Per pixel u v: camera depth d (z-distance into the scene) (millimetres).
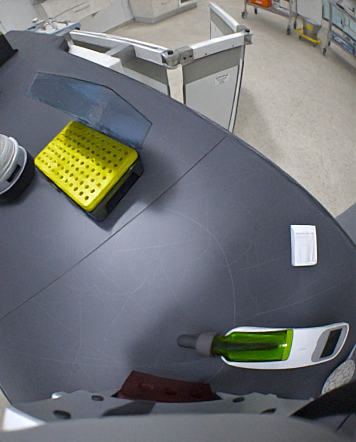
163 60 529
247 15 2093
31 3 1807
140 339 150
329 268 116
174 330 147
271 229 161
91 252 207
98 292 184
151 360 137
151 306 164
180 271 172
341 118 940
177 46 1952
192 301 155
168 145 246
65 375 144
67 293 191
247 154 208
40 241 232
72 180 214
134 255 193
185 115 264
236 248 165
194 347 117
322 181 847
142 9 2377
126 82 342
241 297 142
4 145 246
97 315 172
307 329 81
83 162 224
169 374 125
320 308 101
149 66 623
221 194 195
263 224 166
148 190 224
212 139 232
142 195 223
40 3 1744
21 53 692
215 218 186
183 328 145
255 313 130
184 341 126
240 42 497
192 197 204
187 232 188
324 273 116
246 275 150
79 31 835
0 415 579
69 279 199
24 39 846
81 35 800
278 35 1663
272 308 126
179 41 2006
